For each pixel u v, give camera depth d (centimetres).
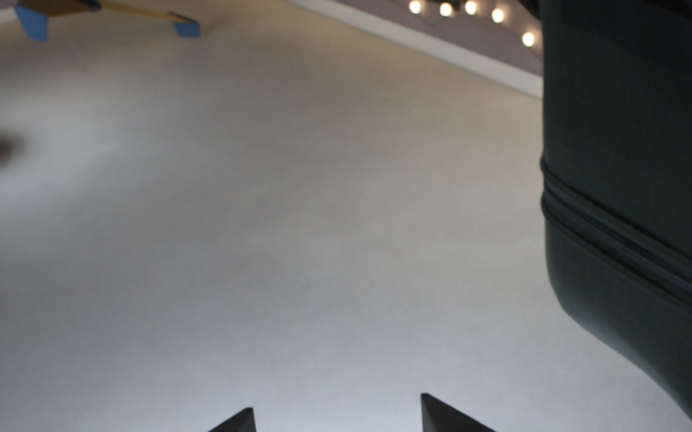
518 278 310.4
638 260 43.3
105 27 515.2
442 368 281.2
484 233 331.2
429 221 339.8
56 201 375.8
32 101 450.8
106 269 336.1
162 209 362.9
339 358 288.7
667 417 258.3
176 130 411.7
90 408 282.3
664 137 40.6
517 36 407.7
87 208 369.2
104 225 358.4
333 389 278.7
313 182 367.3
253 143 395.8
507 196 347.8
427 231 335.2
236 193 366.5
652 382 269.0
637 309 44.5
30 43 509.4
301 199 358.8
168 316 312.1
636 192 42.2
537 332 289.5
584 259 46.6
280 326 302.8
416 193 354.7
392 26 465.2
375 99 416.3
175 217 357.7
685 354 42.8
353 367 285.1
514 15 404.5
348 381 280.7
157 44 488.5
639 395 265.6
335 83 432.2
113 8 462.0
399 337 293.5
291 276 322.3
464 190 353.4
